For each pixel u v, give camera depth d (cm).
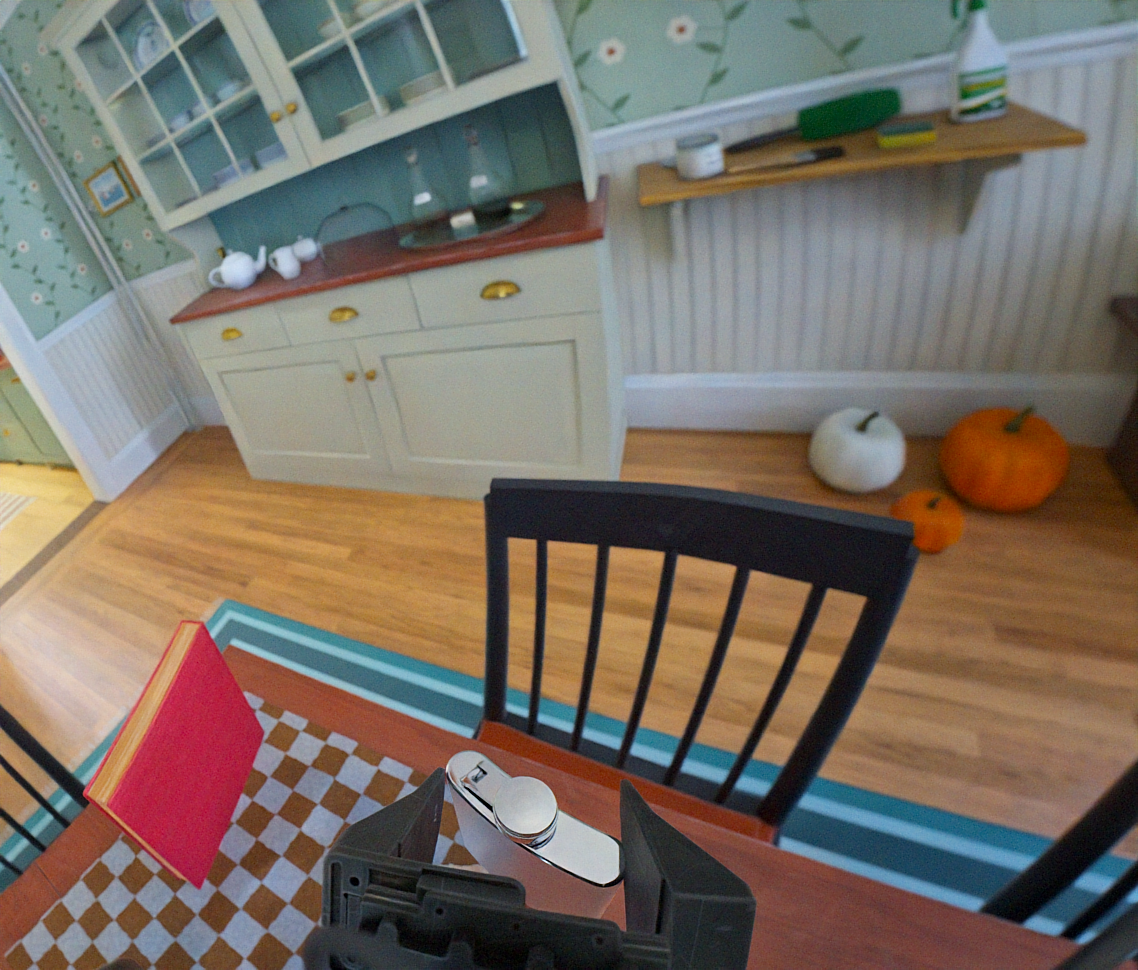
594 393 99.8
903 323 53.3
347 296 140.3
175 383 293.4
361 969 12.4
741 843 20.4
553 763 51.9
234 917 39.4
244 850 44.8
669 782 40.3
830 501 68.9
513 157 110.3
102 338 281.3
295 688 57.8
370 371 148.4
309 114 124.1
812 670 54.8
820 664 54.2
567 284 91.6
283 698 57.6
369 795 42.5
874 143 39.5
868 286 57.3
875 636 19.7
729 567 80.0
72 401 272.4
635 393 120.6
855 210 53.4
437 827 16.4
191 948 38.9
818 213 60.4
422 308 124.6
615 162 92.9
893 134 34.8
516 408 119.4
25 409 341.4
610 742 75.3
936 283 44.1
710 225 82.4
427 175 132.2
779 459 84.7
